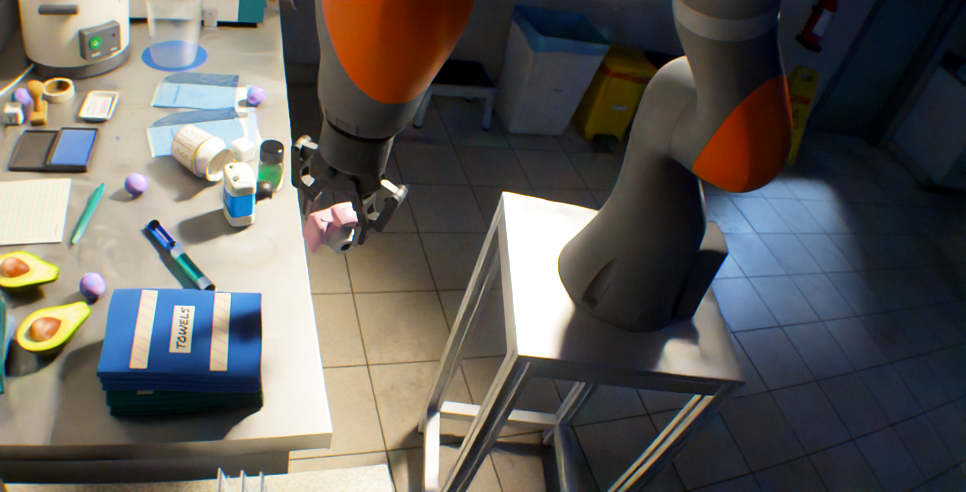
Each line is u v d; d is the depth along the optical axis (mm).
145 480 723
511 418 1752
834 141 4463
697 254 1027
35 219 840
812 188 3715
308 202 723
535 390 2023
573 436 1926
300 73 2952
